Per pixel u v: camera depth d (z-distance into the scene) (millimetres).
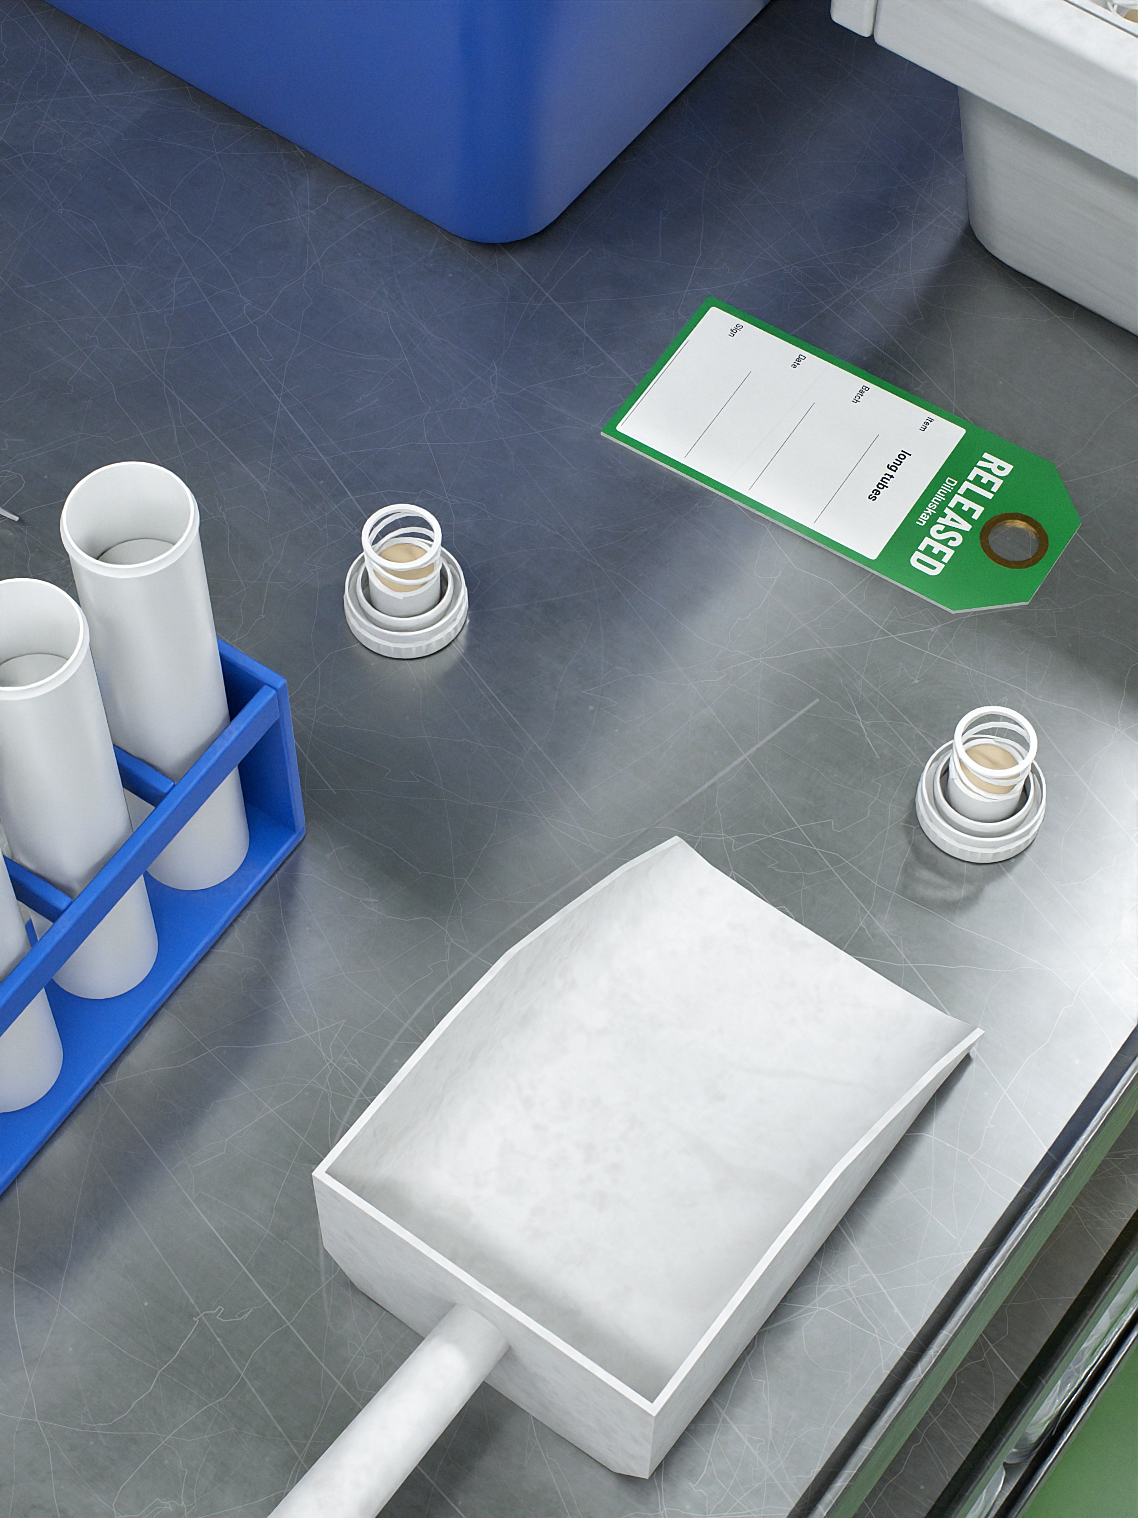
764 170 895
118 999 742
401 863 769
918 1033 741
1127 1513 1552
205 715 696
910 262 876
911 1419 697
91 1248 713
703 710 794
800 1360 699
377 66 826
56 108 907
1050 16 750
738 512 828
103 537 667
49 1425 690
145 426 843
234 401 847
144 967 741
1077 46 745
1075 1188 733
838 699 796
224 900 757
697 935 755
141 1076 737
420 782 782
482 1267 709
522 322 863
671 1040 741
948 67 779
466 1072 714
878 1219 718
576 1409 666
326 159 888
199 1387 695
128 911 715
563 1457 686
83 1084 730
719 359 855
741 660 802
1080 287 855
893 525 824
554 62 804
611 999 745
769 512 826
